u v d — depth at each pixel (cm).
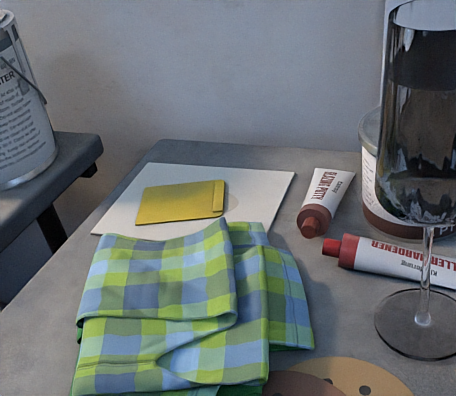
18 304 57.2
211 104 82.0
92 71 87.0
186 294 49.6
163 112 86.2
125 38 81.3
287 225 61.0
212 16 74.2
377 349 46.1
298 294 50.8
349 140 76.8
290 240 58.9
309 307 50.9
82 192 103.8
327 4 67.6
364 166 56.1
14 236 72.0
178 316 47.8
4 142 73.5
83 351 45.6
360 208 61.5
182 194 67.9
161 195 68.4
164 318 47.9
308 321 48.8
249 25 72.9
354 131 75.7
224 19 73.8
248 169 70.6
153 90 84.6
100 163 97.7
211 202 65.6
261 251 52.2
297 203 64.0
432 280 49.9
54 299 57.0
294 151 73.2
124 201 69.0
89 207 105.4
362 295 51.1
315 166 69.6
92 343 46.0
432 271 50.3
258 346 44.3
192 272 52.1
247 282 50.0
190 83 81.4
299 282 52.3
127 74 84.7
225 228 56.5
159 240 61.6
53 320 54.6
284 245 58.4
